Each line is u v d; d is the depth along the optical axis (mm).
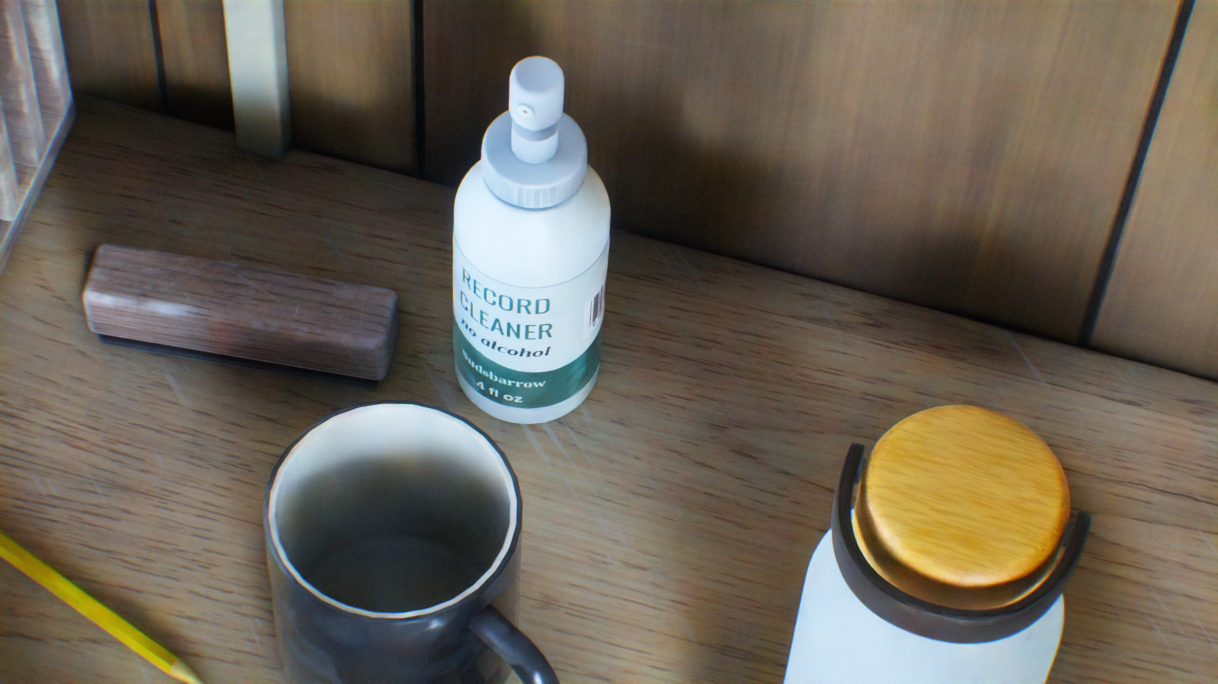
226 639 1047
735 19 1030
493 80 1096
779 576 1069
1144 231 1063
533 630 1054
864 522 801
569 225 1010
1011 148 1046
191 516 1072
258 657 1044
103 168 1150
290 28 1103
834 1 1007
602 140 1108
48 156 1141
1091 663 1056
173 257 1090
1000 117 1034
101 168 1150
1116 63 994
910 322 1128
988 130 1041
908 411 1108
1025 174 1056
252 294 1082
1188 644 1061
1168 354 1121
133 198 1144
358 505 1037
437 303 1124
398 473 1024
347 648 967
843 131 1064
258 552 1066
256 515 1074
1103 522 1086
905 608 782
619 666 1048
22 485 1076
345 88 1125
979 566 787
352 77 1118
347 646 966
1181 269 1076
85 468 1081
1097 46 989
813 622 846
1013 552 790
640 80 1072
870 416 1106
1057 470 804
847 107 1052
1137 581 1074
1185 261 1071
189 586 1057
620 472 1089
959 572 787
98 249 1091
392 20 1083
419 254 1135
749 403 1107
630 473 1089
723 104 1070
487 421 1098
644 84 1073
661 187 1122
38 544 1064
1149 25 974
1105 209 1059
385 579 1054
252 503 1076
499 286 1022
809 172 1089
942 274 1118
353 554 1059
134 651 1043
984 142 1047
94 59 1154
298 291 1084
